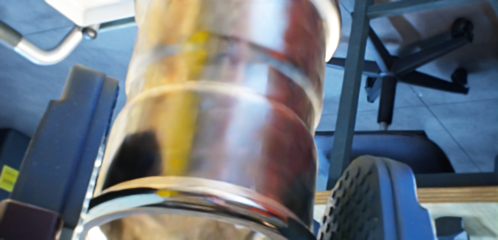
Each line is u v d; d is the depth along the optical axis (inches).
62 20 112.17
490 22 92.33
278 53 7.74
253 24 7.78
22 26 116.38
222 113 7.10
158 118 7.17
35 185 5.45
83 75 6.43
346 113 80.62
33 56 45.32
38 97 142.03
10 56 127.36
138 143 7.10
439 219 71.04
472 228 72.62
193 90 7.26
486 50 98.30
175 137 6.96
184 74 7.49
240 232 8.75
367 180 7.13
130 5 43.30
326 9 8.66
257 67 7.60
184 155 6.83
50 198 5.41
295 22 8.10
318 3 8.55
